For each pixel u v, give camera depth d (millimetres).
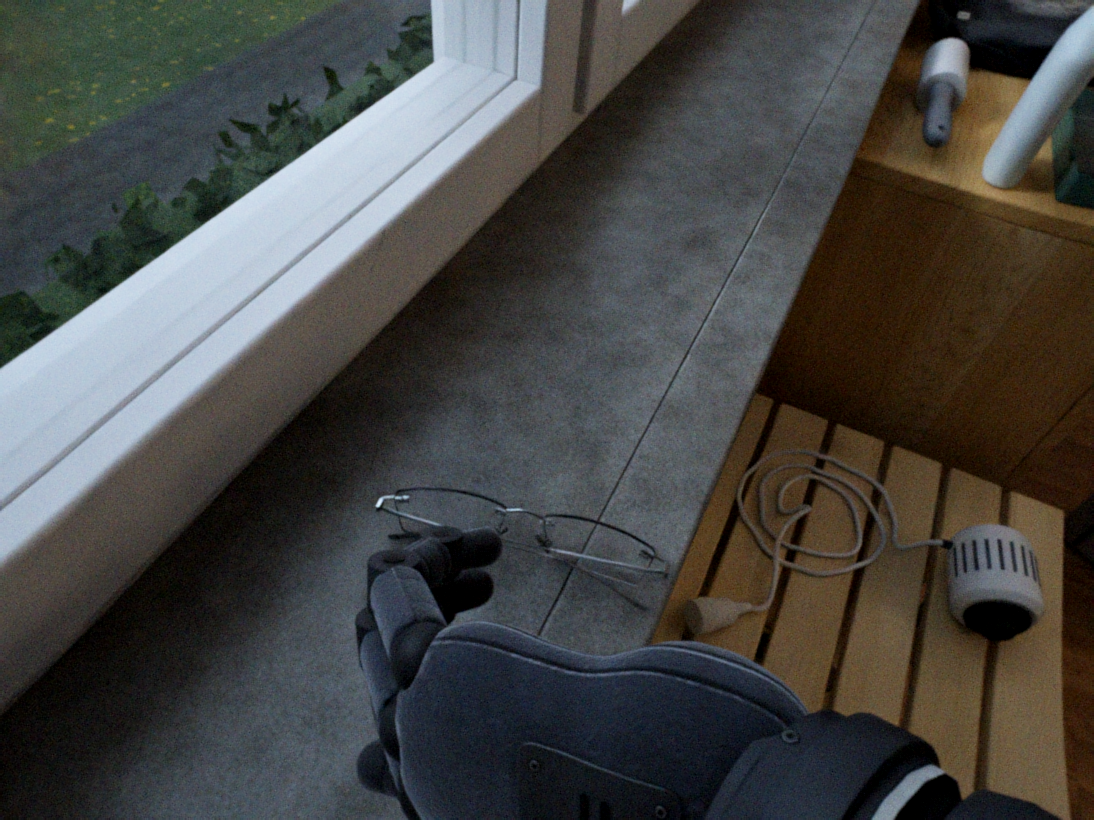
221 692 318
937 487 928
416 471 399
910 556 859
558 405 437
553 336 475
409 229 405
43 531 259
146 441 288
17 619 262
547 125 526
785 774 141
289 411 367
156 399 299
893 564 851
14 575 254
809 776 136
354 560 362
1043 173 808
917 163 804
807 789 135
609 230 554
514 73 499
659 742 157
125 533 295
